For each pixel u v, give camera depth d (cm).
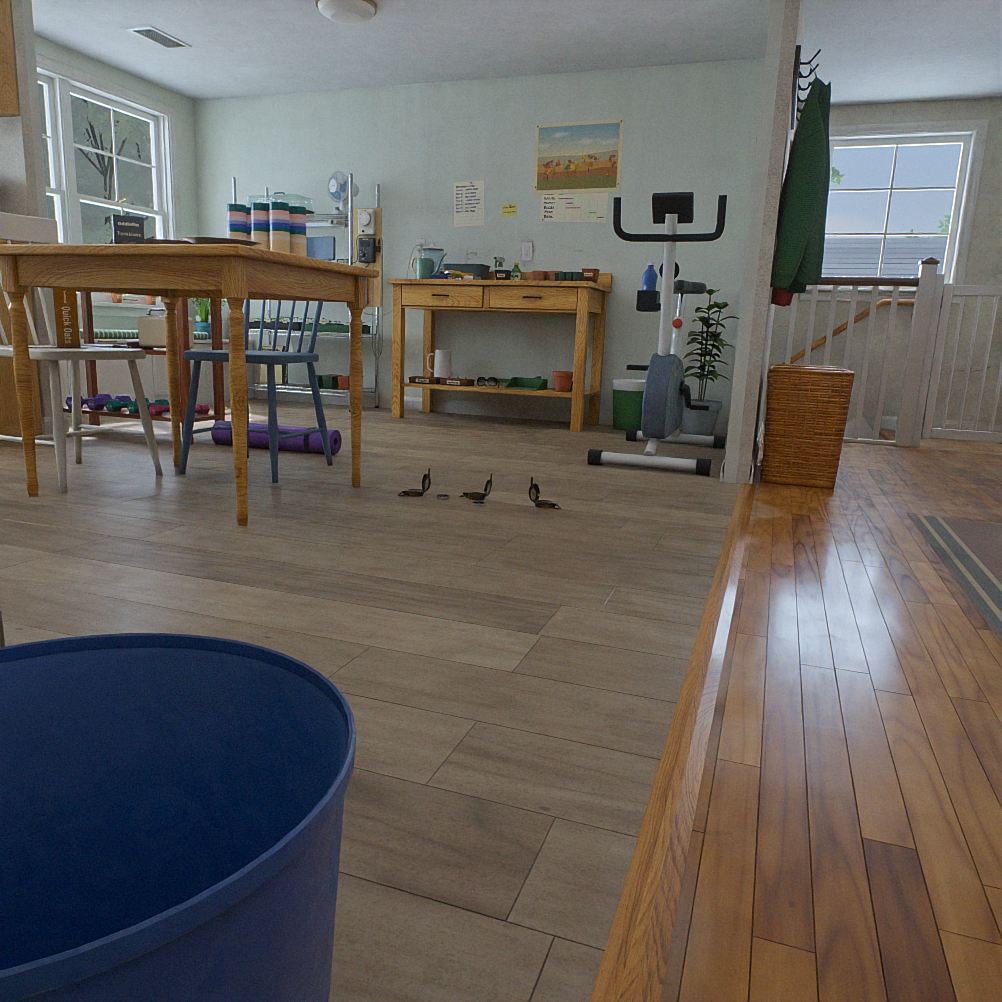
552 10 387.9
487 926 74.6
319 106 537.4
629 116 471.0
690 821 91.9
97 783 49.4
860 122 521.0
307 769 45.1
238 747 48.8
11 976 23.4
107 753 49.3
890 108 513.8
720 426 484.7
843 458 396.3
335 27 420.7
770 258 295.2
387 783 97.5
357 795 94.7
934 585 188.2
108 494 251.6
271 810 48.0
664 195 324.4
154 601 157.5
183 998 27.6
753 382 305.3
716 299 473.2
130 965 25.8
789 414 309.2
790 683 130.7
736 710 120.4
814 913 78.0
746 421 308.8
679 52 437.9
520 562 194.1
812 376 303.1
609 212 485.1
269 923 30.5
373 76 500.0
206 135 571.5
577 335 451.2
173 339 292.6
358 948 71.4
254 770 48.5
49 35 449.1
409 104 515.7
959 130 502.5
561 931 74.3
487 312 523.6
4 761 46.6
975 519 264.1
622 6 380.1
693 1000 67.1
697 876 82.8
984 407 526.7
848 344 456.5
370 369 560.9
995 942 75.1
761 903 79.1
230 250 198.5
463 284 467.1
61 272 224.2
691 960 71.5
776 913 77.8
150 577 172.1
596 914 76.7
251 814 49.0
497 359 527.2
